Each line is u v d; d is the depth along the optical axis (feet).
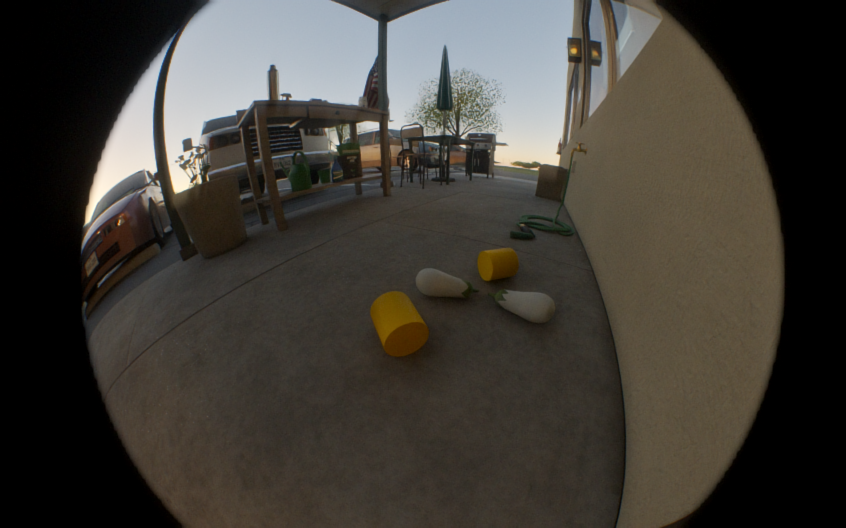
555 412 0.878
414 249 2.686
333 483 0.585
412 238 3.030
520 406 0.942
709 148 0.316
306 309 1.620
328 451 0.713
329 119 3.834
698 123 0.335
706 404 0.242
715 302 0.357
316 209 5.295
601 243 2.127
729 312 0.263
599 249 2.167
